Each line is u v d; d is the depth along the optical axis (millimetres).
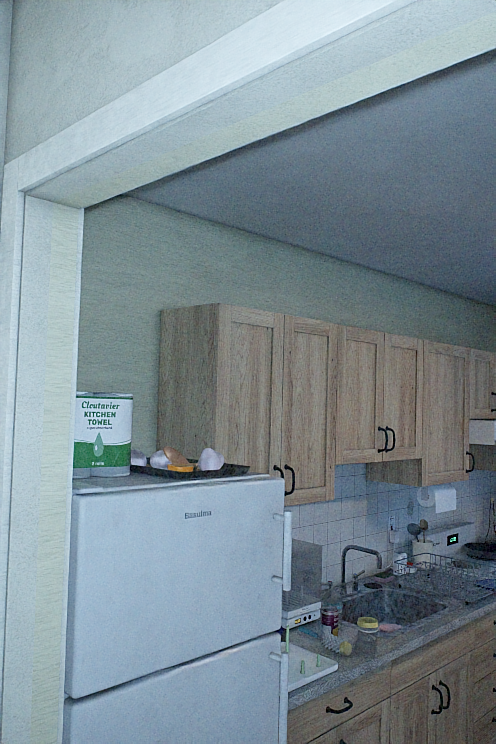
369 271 3359
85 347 2148
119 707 1393
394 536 3423
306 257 2990
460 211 2345
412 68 631
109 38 896
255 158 1896
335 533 3105
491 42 582
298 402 2435
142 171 939
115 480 1594
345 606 2867
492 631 2954
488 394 3623
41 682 1067
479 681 2852
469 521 4119
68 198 1075
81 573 1335
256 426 2269
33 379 1067
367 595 2992
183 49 768
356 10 562
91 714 1344
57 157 959
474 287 3796
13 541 1038
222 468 1905
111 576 1385
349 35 584
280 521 1778
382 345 2840
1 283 1081
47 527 1081
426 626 2561
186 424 2228
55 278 1099
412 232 2646
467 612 2751
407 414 2996
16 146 1103
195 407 2198
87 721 1337
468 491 4115
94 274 2178
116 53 880
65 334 1111
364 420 2745
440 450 3215
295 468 2416
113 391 2224
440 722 2595
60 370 1103
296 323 2422
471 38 576
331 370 2572
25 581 1051
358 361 2720
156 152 865
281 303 2859
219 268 2593
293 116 745
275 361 2334
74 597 1335
